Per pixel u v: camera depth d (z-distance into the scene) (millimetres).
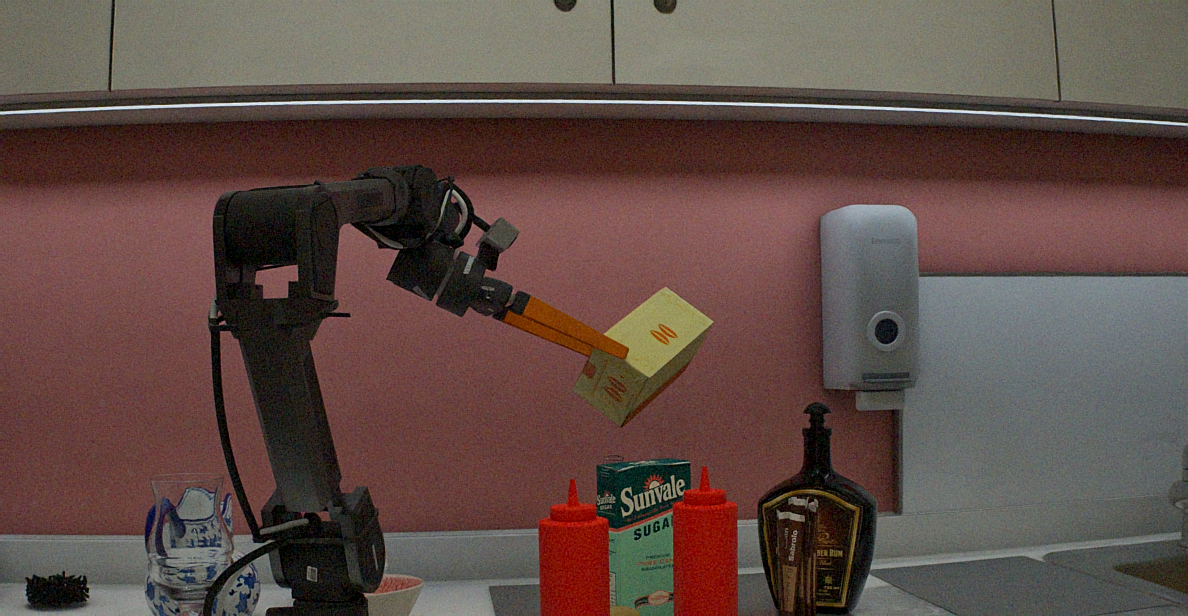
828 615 1233
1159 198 1617
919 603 1281
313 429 913
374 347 1466
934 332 1548
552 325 1178
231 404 1442
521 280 1492
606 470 1161
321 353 1457
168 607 1151
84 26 1107
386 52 1148
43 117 1344
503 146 1490
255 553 932
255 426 1445
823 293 1521
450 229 1245
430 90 1308
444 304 1207
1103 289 1584
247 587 1187
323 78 1140
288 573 965
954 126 1567
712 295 1524
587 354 1302
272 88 1262
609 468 1157
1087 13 1252
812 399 1541
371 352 1466
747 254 1531
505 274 1489
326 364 1458
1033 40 1242
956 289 1553
